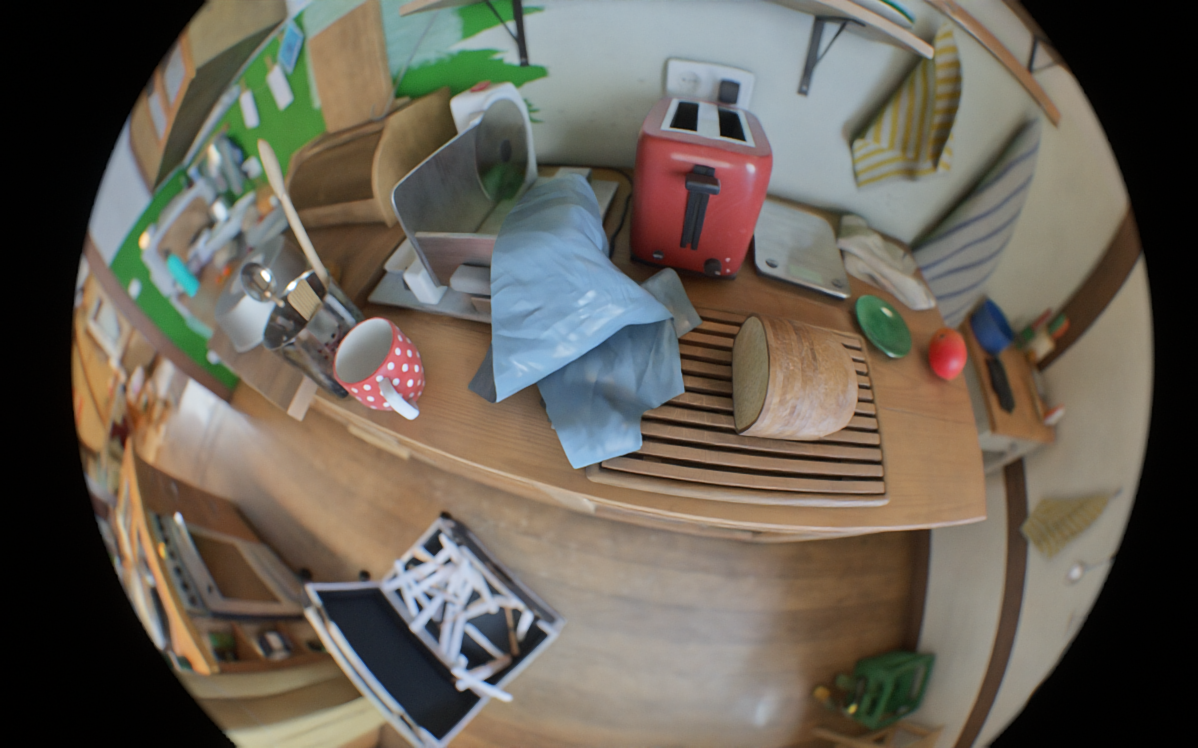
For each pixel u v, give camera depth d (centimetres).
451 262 31.1
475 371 35.6
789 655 76.6
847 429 30.1
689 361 33.6
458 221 35.7
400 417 32.3
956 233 39.4
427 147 49.0
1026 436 34.5
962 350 29.1
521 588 92.5
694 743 58.4
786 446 28.4
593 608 92.5
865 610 80.9
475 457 30.3
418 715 36.9
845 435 28.6
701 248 37.5
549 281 25.5
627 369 31.8
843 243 46.6
